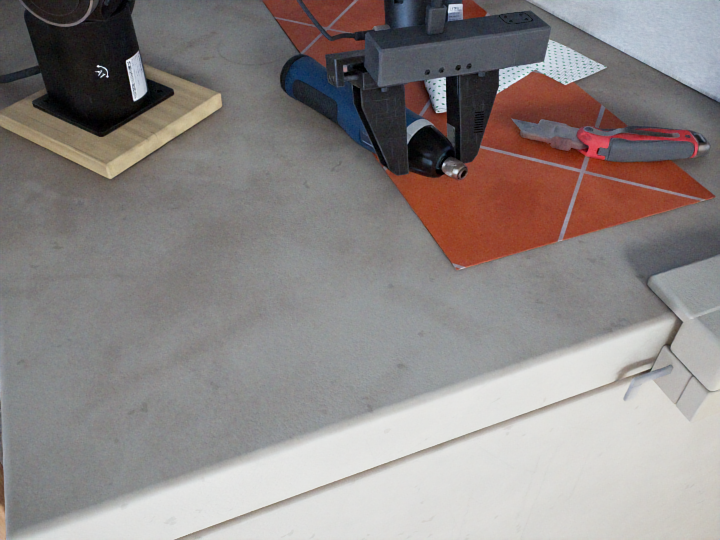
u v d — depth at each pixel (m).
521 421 0.502
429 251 0.520
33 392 0.423
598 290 0.493
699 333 0.459
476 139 0.555
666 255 0.521
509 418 0.483
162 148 0.611
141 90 0.613
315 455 0.415
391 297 0.485
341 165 0.597
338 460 0.429
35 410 0.414
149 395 0.423
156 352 0.447
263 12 0.814
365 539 0.533
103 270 0.500
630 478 0.674
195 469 0.387
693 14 0.814
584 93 0.687
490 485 0.556
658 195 0.570
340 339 0.457
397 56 0.445
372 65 0.458
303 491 0.439
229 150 0.611
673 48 0.752
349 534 0.516
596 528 0.739
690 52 0.746
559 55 0.739
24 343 0.451
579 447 0.574
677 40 0.766
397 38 0.452
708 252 0.524
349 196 0.567
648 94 0.691
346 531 0.510
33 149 0.607
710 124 0.653
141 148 0.589
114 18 0.559
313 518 0.477
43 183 0.572
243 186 0.574
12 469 0.386
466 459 0.508
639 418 0.582
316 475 0.431
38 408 0.415
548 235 0.532
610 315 0.476
